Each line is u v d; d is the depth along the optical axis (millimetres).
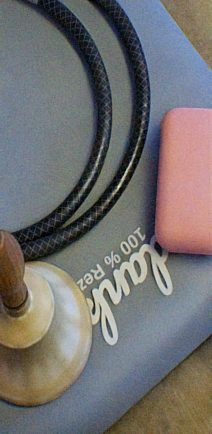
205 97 758
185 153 716
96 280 725
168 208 707
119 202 740
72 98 768
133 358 707
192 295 715
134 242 730
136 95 755
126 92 764
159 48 773
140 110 748
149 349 708
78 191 734
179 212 704
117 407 708
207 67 775
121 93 765
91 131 758
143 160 747
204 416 730
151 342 709
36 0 785
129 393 708
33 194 748
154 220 733
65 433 699
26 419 701
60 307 683
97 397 703
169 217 705
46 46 783
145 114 747
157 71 767
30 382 691
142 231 732
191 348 720
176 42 777
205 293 715
